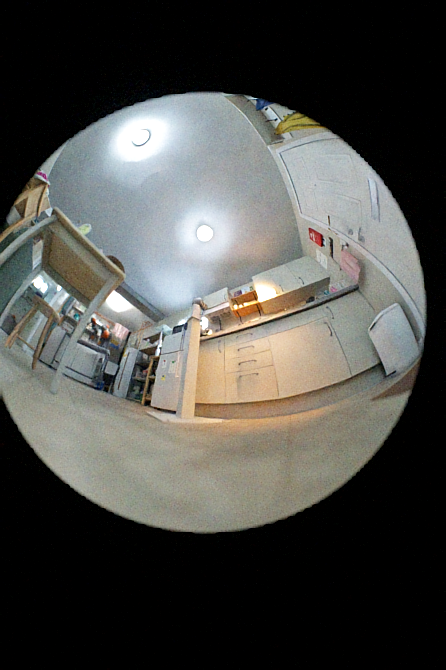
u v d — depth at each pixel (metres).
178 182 1.266
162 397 1.377
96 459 0.071
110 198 1.304
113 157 0.783
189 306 3.230
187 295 2.948
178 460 0.149
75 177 0.789
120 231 1.782
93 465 0.055
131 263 2.308
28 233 0.193
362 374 0.506
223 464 0.141
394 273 0.272
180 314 3.302
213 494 0.058
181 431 0.406
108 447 0.122
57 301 1.483
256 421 0.684
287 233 1.709
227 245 2.016
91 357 2.412
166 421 0.542
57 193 0.841
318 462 0.069
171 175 1.179
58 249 0.493
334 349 0.730
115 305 3.127
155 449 0.183
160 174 1.152
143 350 2.852
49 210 0.972
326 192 0.584
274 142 0.523
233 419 0.922
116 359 3.662
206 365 1.358
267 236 1.813
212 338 1.527
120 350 3.907
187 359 1.046
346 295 0.843
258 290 1.900
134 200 1.409
